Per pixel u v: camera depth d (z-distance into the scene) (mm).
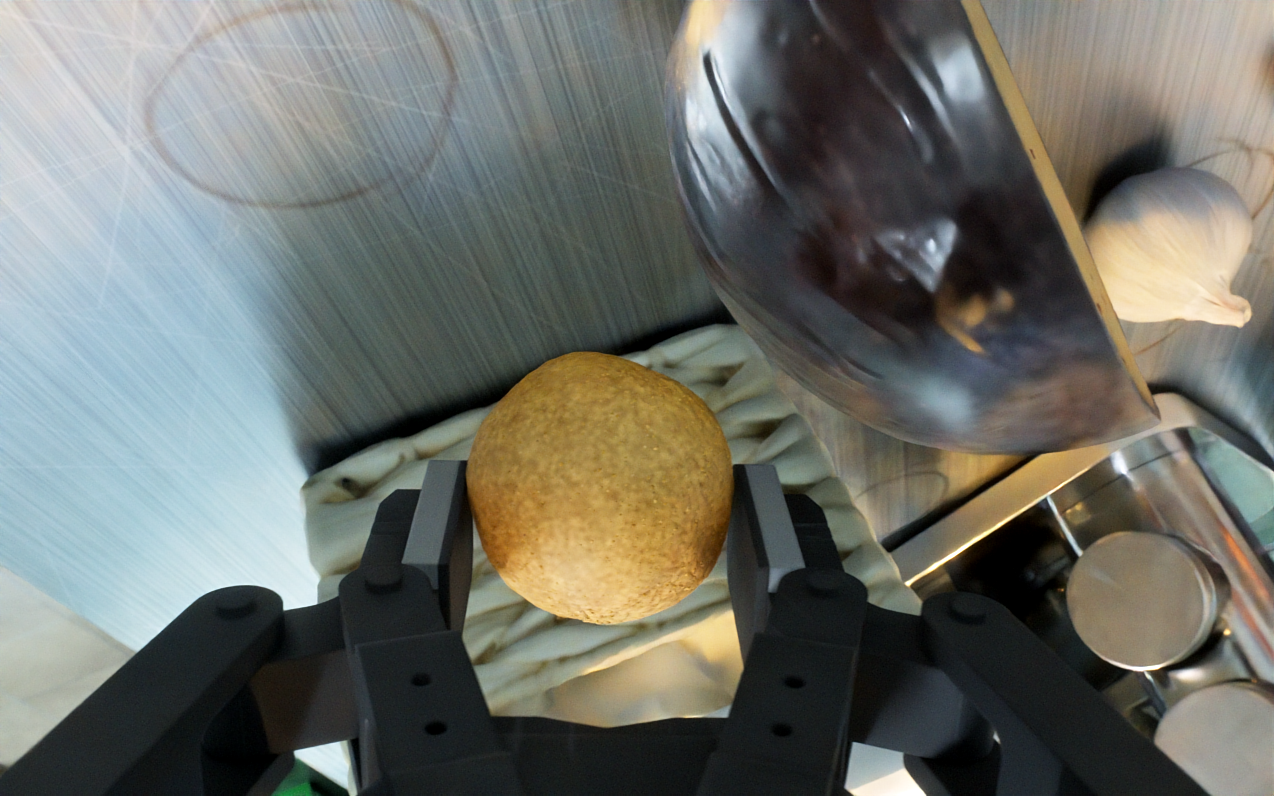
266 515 396
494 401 387
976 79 194
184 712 149
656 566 194
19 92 251
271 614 169
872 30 200
